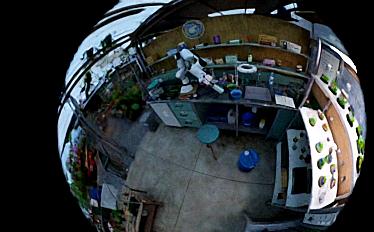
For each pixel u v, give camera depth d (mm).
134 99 2991
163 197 1379
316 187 308
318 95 704
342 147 251
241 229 867
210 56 1353
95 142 1274
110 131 3286
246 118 1794
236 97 1193
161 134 2310
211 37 1062
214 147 1842
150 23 890
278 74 1176
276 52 942
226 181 1431
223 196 1288
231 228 914
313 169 401
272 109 1865
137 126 2787
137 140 2385
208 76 930
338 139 334
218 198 1282
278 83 1296
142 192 1348
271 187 1184
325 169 339
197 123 1904
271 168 1372
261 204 1064
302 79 1021
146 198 1226
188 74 1690
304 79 1006
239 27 826
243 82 1432
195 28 814
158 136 2291
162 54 1421
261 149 1618
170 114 1920
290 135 1020
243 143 1769
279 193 923
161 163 1826
